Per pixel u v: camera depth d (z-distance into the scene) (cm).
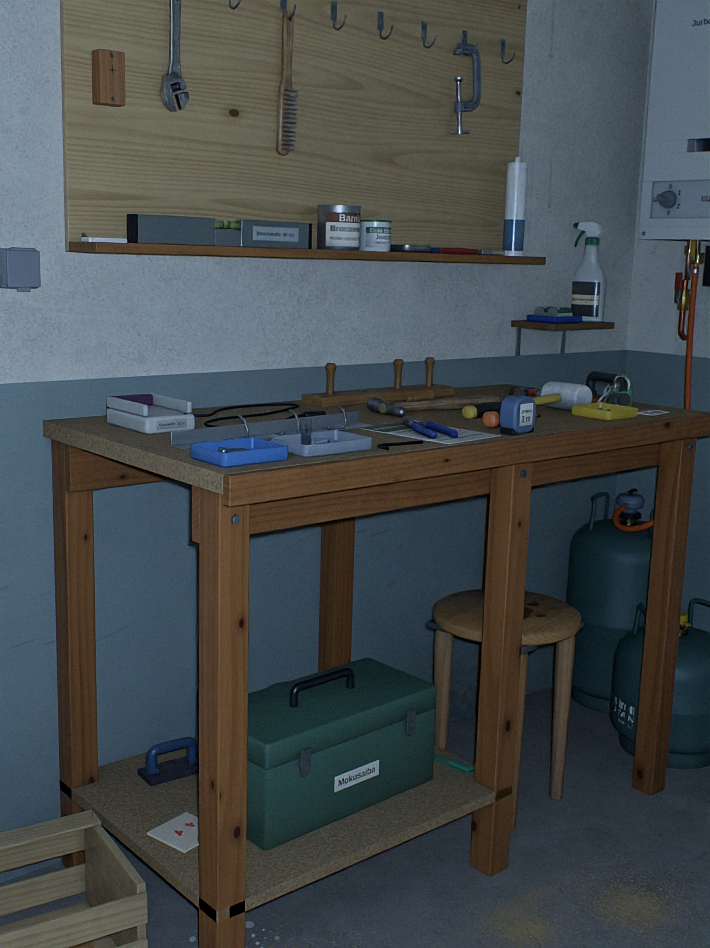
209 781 167.0
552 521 298.5
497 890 209.2
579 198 283.4
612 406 226.4
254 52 210.9
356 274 239.0
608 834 230.9
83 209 193.5
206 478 156.8
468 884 210.9
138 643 218.2
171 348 211.9
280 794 186.5
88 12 188.2
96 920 173.2
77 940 172.0
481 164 255.7
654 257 297.4
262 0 210.1
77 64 188.4
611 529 289.7
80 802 203.9
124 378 206.3
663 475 236.5
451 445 182.9
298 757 188.0
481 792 209.5
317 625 248.7
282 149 216.8
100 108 192.5
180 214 206.3
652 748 246.2
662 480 236.9
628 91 289.1
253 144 214.2
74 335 198.4
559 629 225.1
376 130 233.6
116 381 205.4
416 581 267.5
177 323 211.9
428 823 198.6
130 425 187.6
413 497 190.0
